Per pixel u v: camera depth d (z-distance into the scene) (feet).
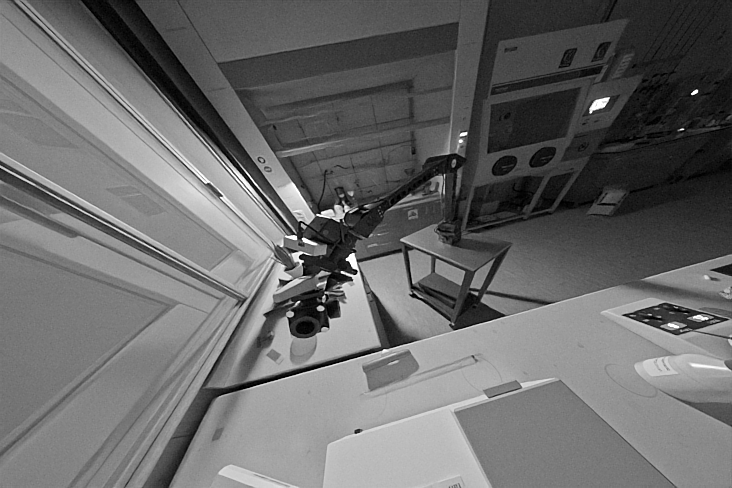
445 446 0.808
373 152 6.279
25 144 0.956
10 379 0.703
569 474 0.615
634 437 0.916
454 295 3.780
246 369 1.659
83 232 1.052
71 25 1.424
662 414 0.965
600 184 7.125
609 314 1.412
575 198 7.813
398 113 5.600
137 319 1.121
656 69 6.511
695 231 5.207
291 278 2.888
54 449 0.728
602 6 4.992
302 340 1.828
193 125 2.373
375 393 1.299
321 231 0.923
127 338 1.047
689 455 0.842
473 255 2.421
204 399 1.479
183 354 1.274
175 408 1.116
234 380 1.587
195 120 2.584
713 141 7.272
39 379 0.757
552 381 0.842
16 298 0.781
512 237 6.765
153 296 1.246
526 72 3.978
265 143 3.619
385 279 5.948
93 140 1.252
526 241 6.361
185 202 1.767
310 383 1.444
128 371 0.999
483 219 7.892
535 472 0.631
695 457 0.834
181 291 1.432
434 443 0.827
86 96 1.322
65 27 1.377
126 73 1.725
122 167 1.358
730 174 7.985
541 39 3.627
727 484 0.764
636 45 5.839
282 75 3.013
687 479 0.791
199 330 1.442
